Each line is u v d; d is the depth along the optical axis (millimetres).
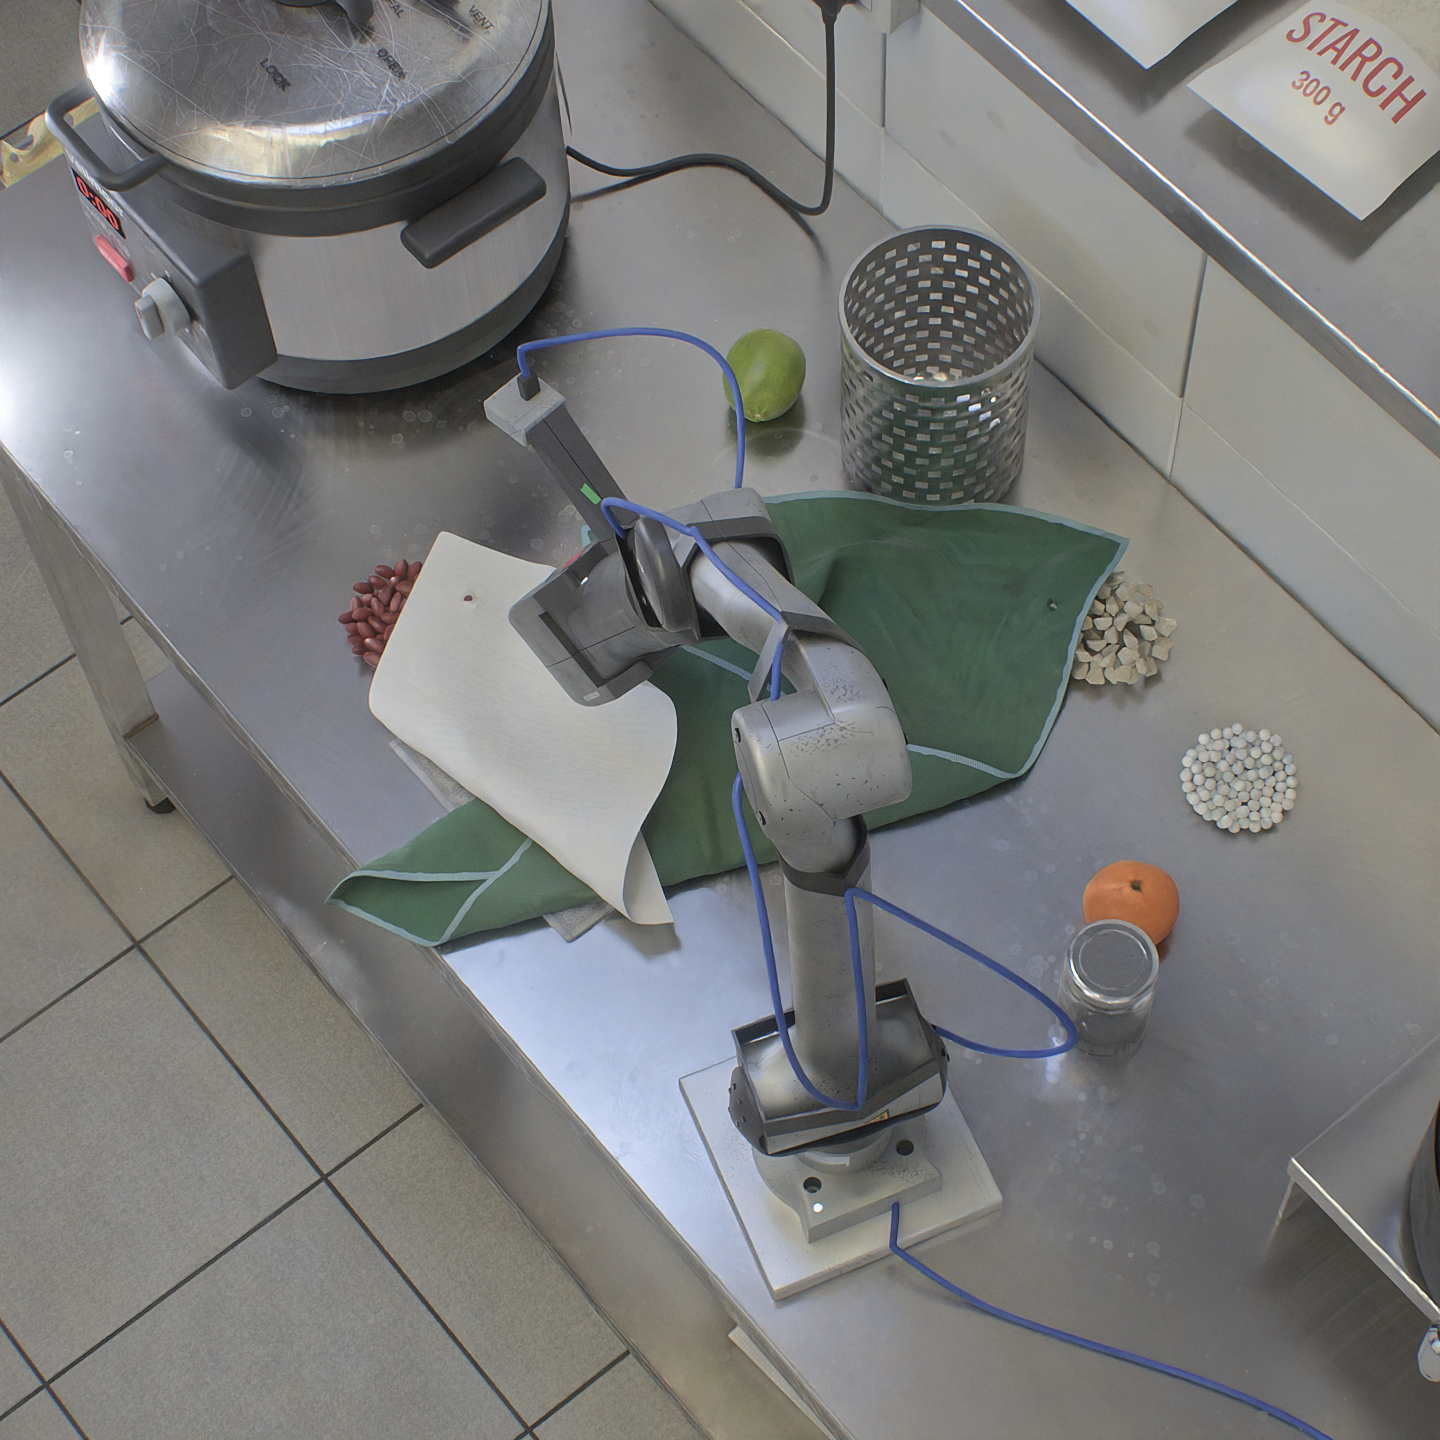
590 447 1853
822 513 2110
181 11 1980
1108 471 2128
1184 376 2030
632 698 2025
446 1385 2669
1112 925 1861
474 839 1990
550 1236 2554
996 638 2063
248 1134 2785
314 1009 2843
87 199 2110
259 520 2127
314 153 1940
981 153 2069
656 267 2222
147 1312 2708
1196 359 1999
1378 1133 1759
